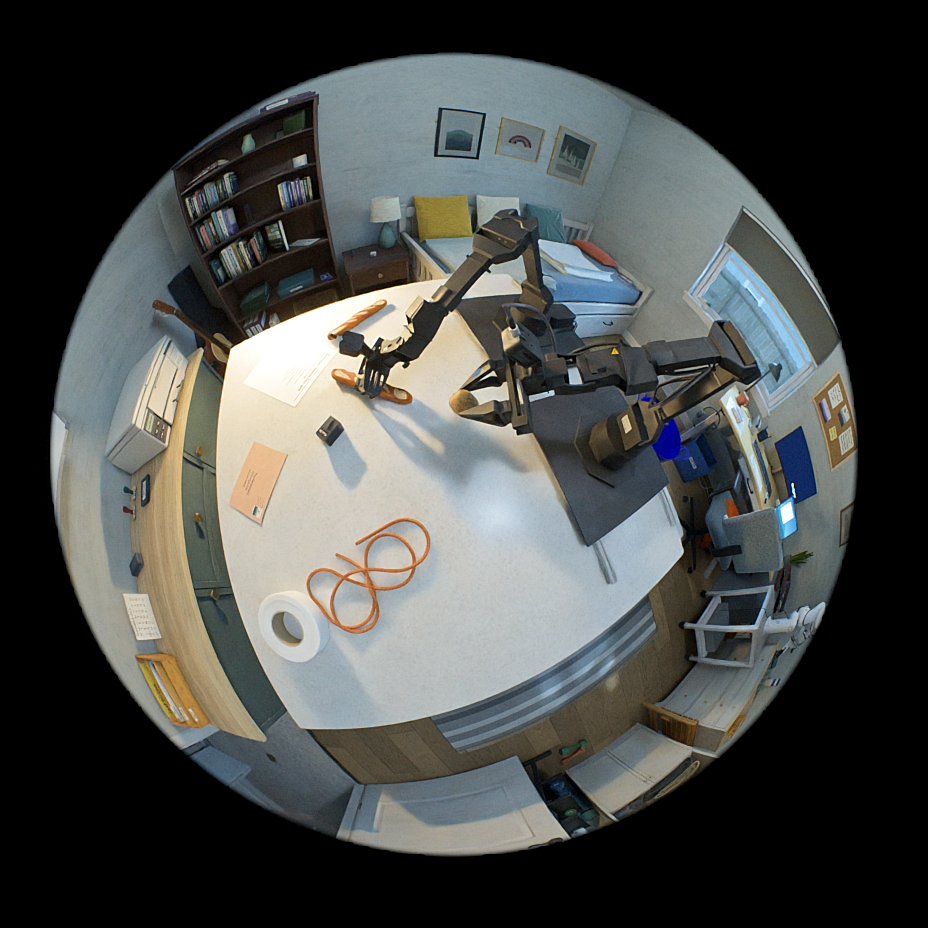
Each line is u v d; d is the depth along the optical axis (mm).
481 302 754
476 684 379
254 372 613
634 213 1084
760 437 832
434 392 626
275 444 537
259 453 521
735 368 186
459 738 761
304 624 353
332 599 420
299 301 1501
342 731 700
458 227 1297
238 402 571
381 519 501
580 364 316
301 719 275
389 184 958
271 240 867
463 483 545
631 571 491
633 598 463
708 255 725
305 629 350
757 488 698
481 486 546
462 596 456
